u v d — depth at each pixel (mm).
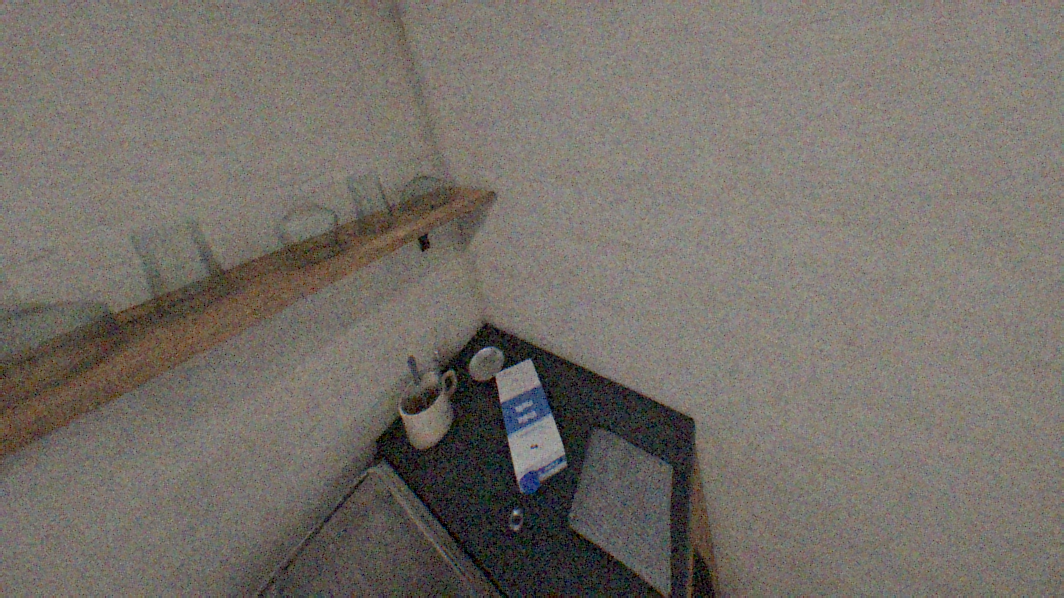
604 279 593
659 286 529
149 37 406
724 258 455
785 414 462
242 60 484
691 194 458
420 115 763
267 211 490
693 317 507
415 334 687
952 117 298
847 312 386
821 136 357
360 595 399
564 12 499
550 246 653
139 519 360
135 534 357
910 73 306
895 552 425
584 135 537
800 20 342
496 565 407
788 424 463
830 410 425
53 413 229
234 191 460
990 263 308
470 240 817
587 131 531
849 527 451
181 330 308
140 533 360
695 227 467
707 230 458
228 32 474
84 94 360
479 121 680
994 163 291
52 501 317
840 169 355
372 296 616
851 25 321
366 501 498
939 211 319
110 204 367
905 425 381
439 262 763
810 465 460
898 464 396
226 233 448
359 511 486
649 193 496
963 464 359
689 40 408
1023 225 290
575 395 627
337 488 530
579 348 683
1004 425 332
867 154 339
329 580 415
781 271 416
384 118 679
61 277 335
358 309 590
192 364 407
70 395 241
